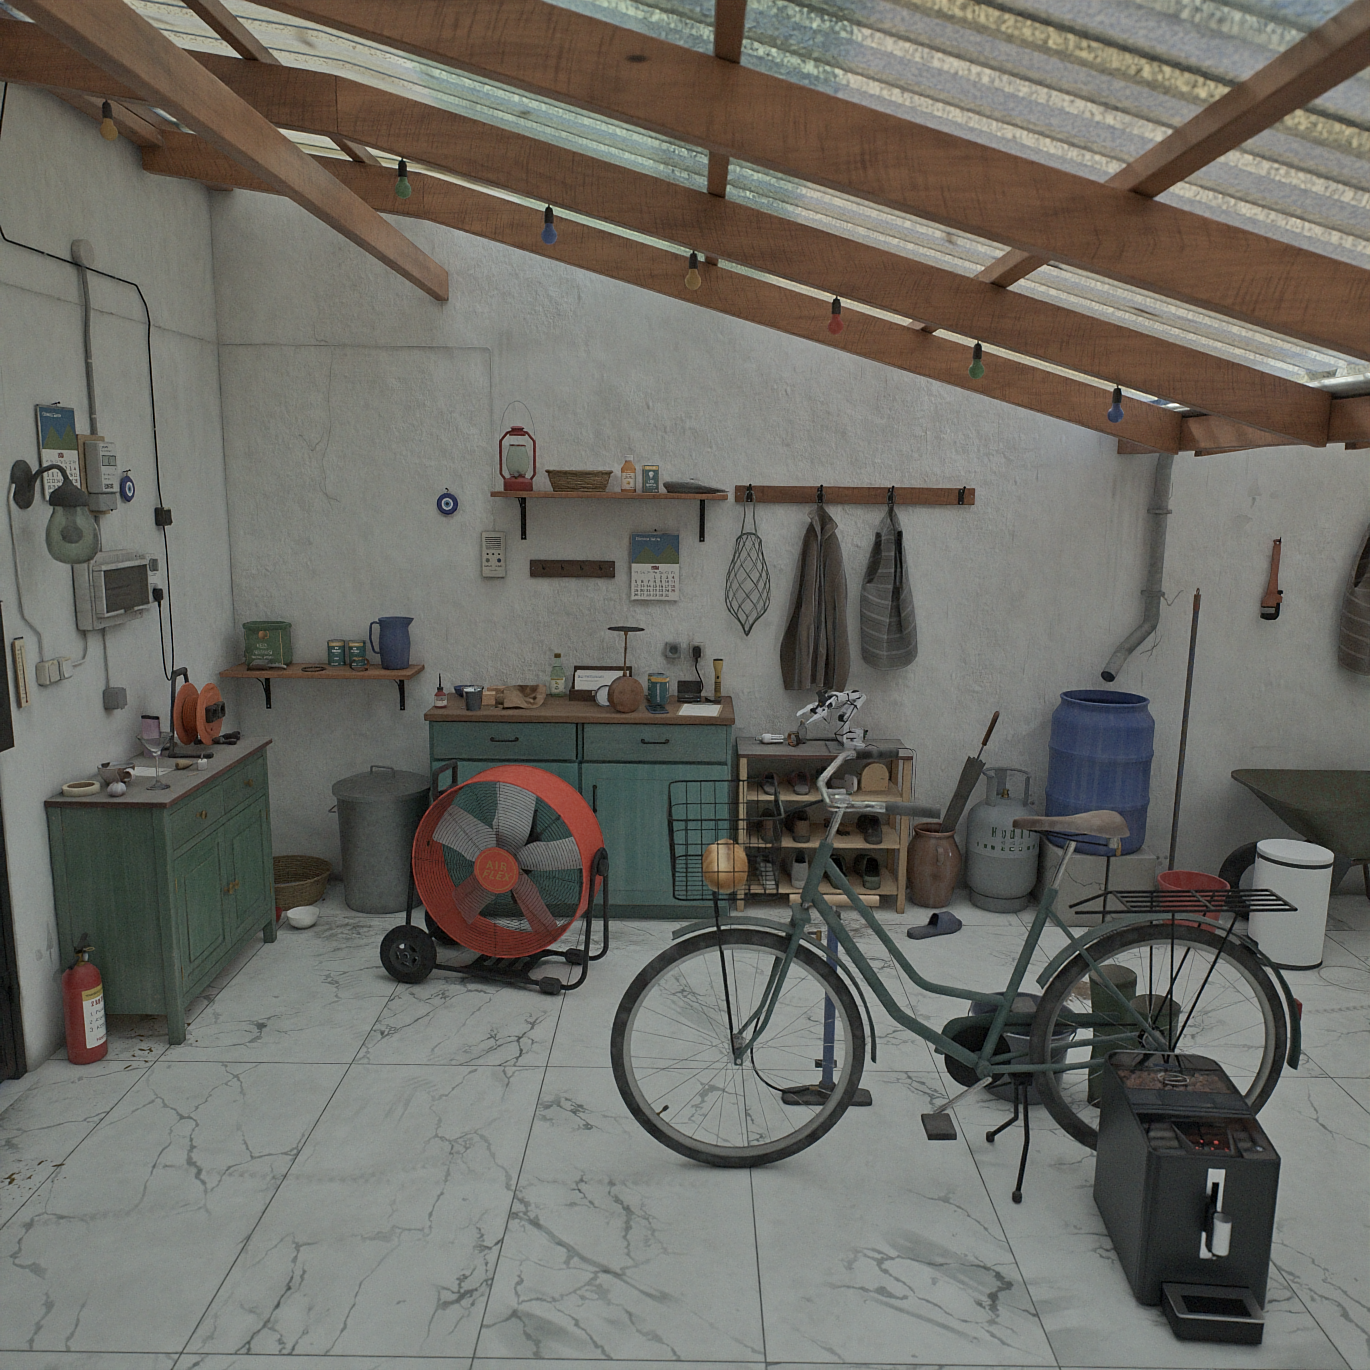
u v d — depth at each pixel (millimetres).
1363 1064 3636
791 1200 2915
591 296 4721
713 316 4732
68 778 3666
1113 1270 2670
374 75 3203
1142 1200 2534
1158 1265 2527
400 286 4718
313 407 4806
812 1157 3101
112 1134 3170
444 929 4145
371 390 4791
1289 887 4301
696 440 4820
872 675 4992
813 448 4823
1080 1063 2939
